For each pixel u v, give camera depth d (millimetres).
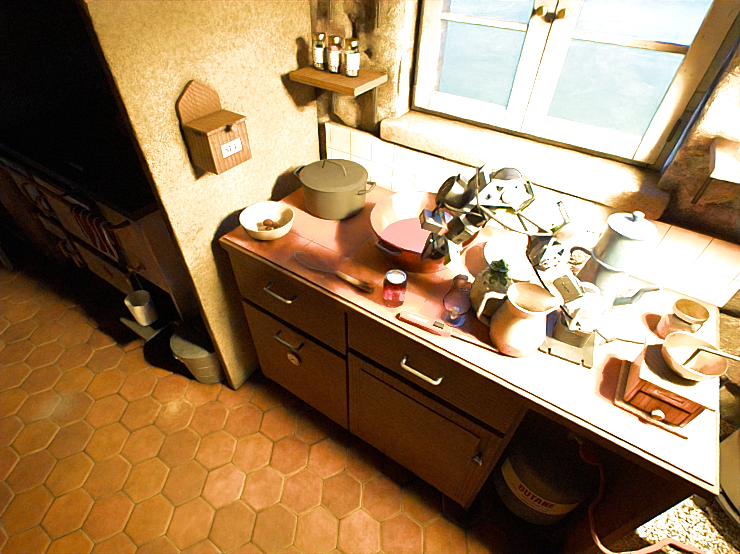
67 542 1425
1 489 1549
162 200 1168
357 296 1141
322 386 1570
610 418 879
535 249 847
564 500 1257
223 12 1093
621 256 982
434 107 1410
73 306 2269
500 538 1466
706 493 788
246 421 1779
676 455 821
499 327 969
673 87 1020
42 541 1426
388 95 1380
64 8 1991
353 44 1217
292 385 1748
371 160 1548
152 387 1895
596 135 1178
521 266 1238
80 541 1428
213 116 1145
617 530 1067
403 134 1391
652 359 856
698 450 830
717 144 913
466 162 1317
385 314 1092
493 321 995
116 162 1745
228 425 1764
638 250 963
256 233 1253
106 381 1912
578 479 1219
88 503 1520
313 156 1676
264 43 1246
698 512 1135
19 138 1900
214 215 1352
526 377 952
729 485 1061
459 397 1089
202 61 1098
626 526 1036
